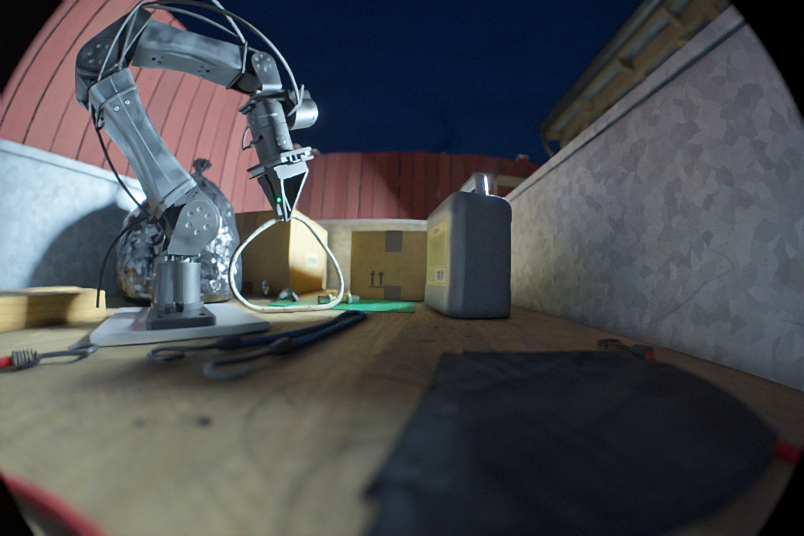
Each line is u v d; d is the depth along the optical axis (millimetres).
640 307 211
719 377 72
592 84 1117
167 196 190
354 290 714
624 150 211
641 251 210
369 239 702
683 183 130
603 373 125
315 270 917
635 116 173
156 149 165
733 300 81
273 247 667
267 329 250
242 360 140
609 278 273
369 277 705
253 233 346
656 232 182
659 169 161
